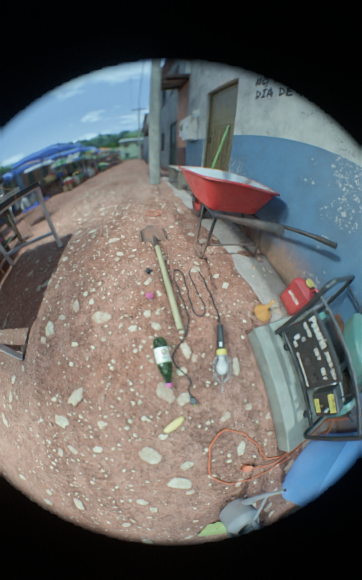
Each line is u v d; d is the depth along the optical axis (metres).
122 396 0.559
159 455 0.399
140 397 0.563
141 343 0.713
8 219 0.929
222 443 0.431
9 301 0.810
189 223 1.404
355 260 0.332
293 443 0.297
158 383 0.602
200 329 0.759
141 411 0.526
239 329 0.761
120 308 0.822
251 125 0.517
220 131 0.972
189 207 1.697
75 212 1.798
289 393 0.458
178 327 0.734
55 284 0.922
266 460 0.327
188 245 1.169
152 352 0.685
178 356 0.683
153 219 1.450
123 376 0.616
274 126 0.347
